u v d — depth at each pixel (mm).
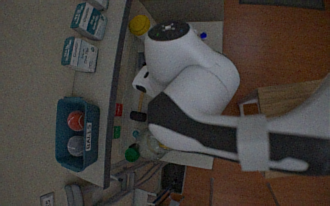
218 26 801
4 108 322
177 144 214
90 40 534
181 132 193
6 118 328
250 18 1489
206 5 897
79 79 535
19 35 337
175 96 217
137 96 924
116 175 783
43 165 438
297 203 1190
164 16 1088
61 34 468
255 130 136
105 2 506
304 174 118
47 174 450
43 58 420
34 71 398
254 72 1454
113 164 819
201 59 235
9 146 335
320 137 98
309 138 104
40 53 408
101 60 507
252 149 133
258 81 1436
